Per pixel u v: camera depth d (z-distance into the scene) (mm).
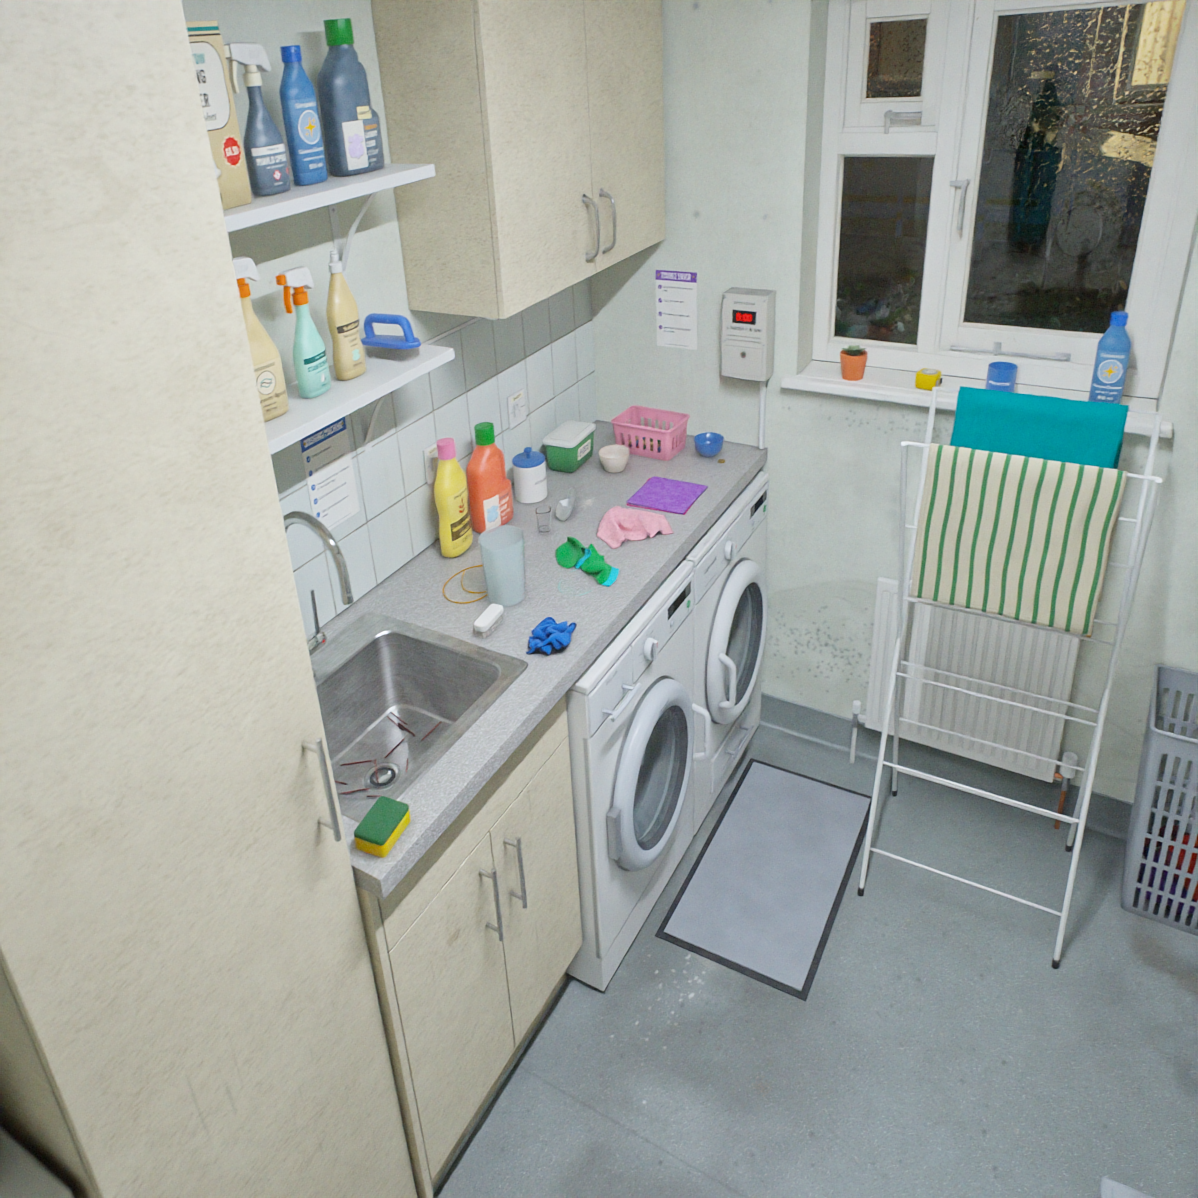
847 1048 2330
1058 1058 2270
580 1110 2245
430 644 2176
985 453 2099
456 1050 1967
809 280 2817
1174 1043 2284
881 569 2945
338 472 2225
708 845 2930
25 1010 1107
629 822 2336
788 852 2875
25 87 941
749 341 2815
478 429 2535
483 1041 2064
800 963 2537
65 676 1080
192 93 1100
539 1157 2157
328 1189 1686
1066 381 2598
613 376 3207
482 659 2102
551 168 2273
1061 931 2455
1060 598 2127
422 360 2129
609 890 2411
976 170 2556
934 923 2625
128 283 1069
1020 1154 2090
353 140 1923
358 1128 1737
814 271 2847
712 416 3062
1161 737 2357
